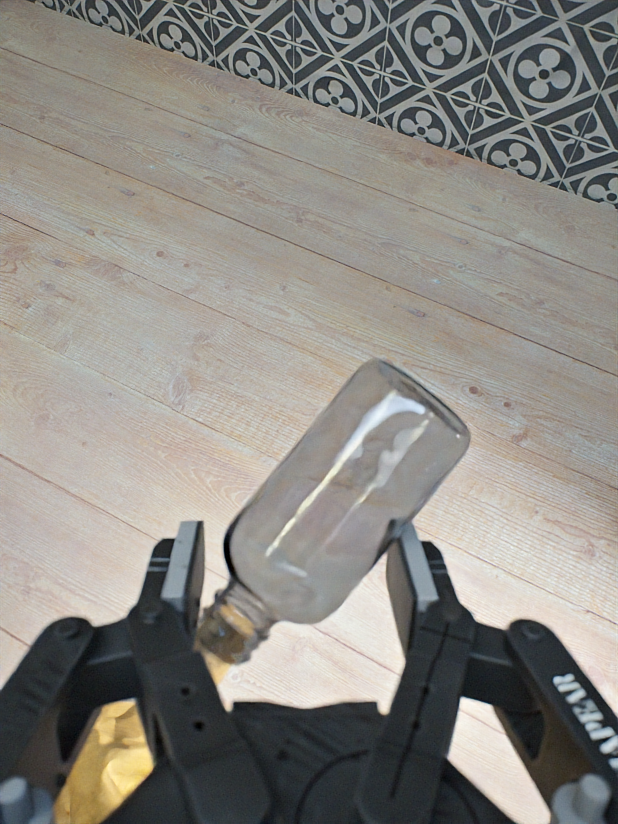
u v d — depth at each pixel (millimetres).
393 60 689
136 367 600
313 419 576
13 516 531
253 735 132
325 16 687
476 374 599
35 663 146
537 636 156
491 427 573
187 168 724
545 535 527
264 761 127
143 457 557
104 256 663
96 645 158
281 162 730
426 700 134
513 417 578
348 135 752
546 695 143
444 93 691
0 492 541
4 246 668
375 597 502
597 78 607
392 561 200
